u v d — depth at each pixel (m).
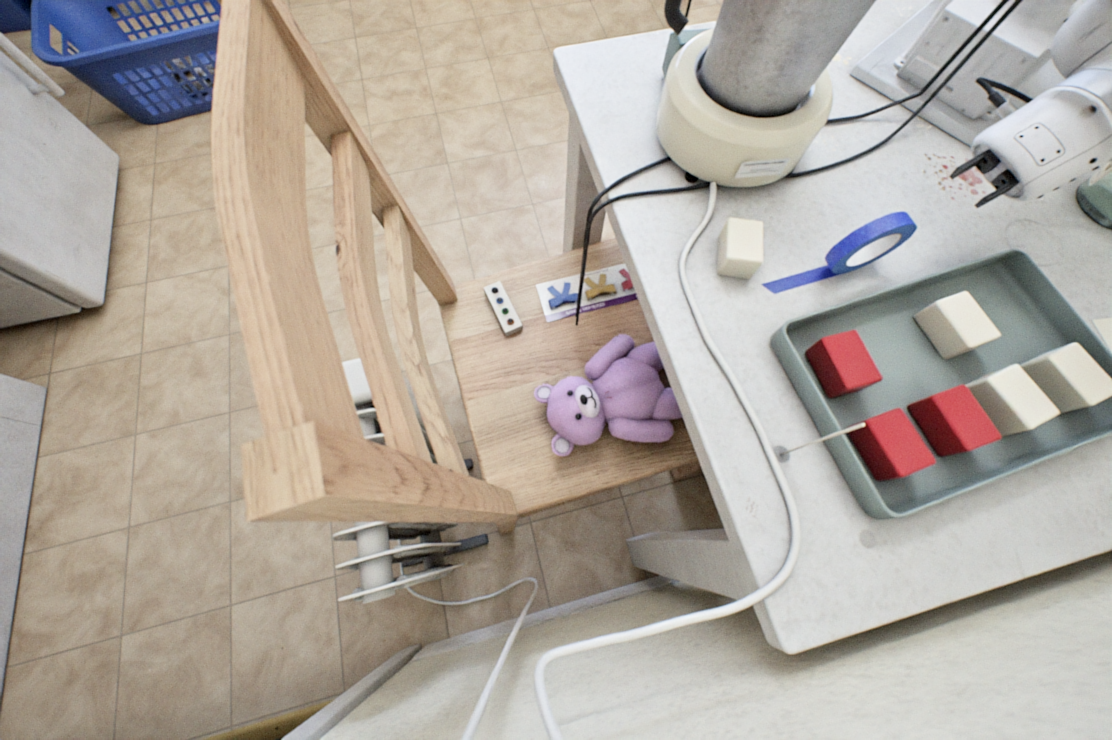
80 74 1.321
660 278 0.464
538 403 0.720
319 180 1.454
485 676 0.620
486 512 0.481
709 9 1.358
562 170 1.479
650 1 1.798
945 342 0.421
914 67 0.535
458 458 0.453
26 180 1.100
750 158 0.456
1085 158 0.368
